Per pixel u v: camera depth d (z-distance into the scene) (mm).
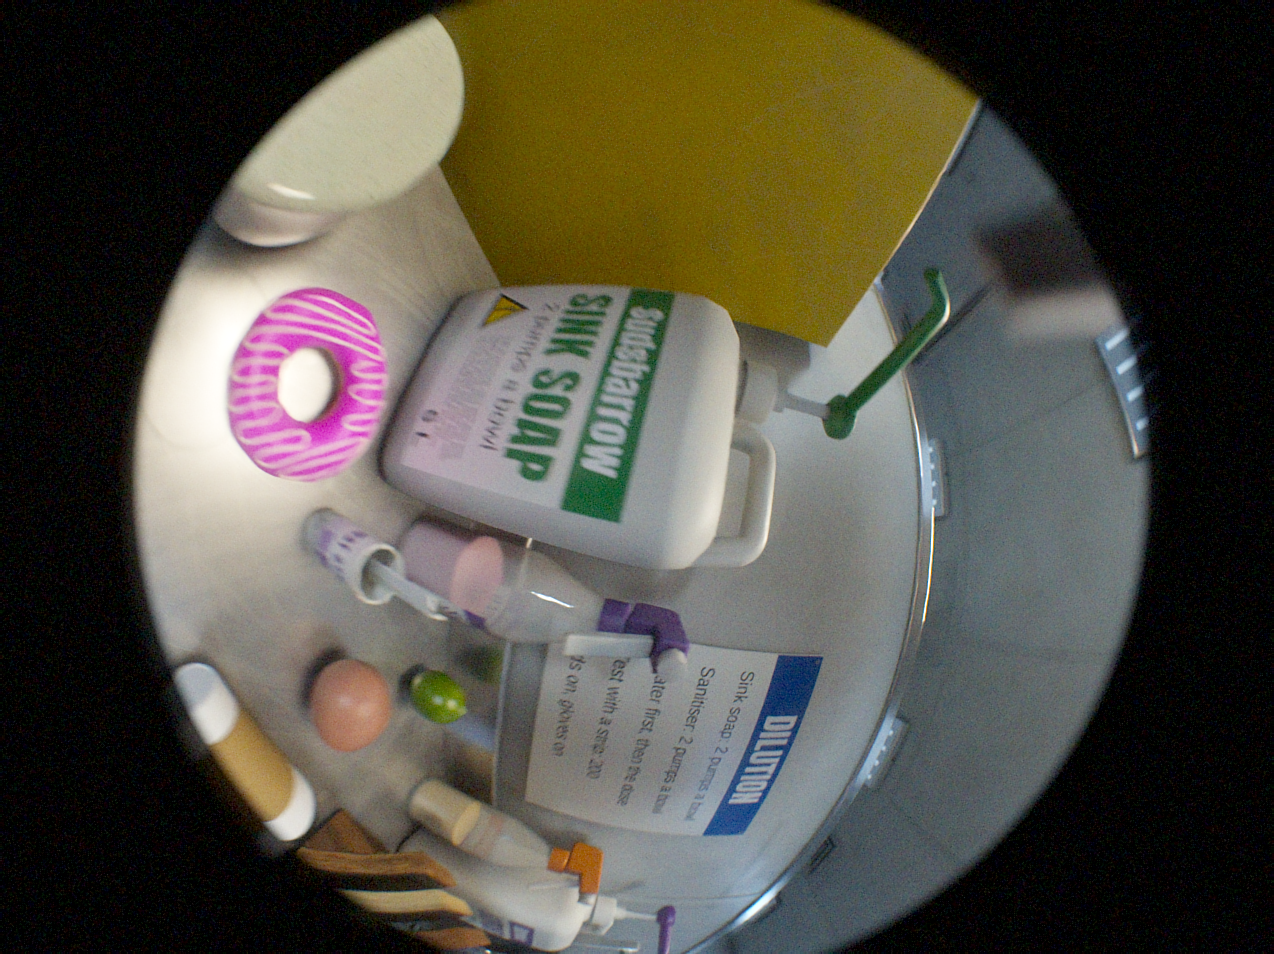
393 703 147
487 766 199
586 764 214
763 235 185
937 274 59
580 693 238
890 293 1749
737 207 165
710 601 262
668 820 184
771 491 183
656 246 228
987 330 738
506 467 135
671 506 128
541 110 87
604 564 276
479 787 188
